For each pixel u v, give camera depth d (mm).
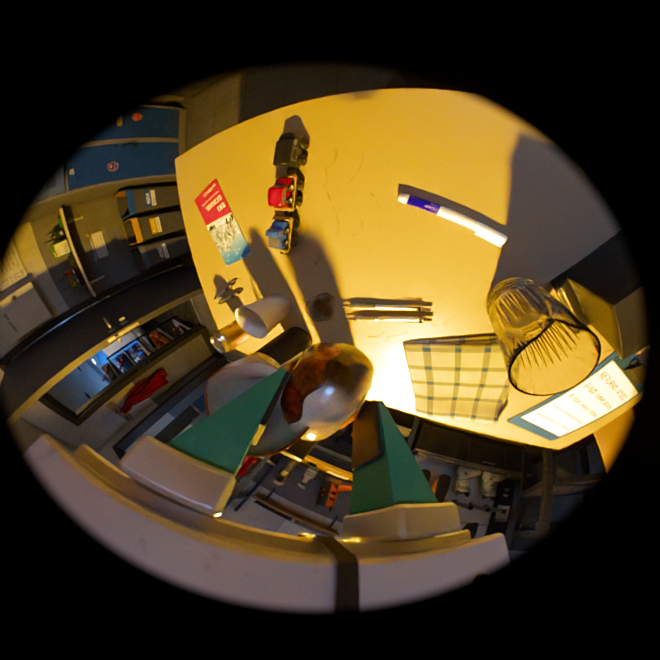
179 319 2826
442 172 141
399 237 225
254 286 415
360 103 102
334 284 323
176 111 441
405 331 317
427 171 148
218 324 616
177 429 3690
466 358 280
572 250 108
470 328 255
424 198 175
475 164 114
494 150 88
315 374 73
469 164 117
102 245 957
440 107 73
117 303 1058
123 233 1073
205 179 268
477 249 184
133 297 1124
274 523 1068
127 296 1154
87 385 2726
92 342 674
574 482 321
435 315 273
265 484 1387
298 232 284
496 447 1234
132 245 1208
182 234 1461
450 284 232
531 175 85
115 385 1495
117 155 435
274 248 287
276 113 138
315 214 252
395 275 264
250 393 63
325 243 279
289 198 218
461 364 292
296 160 180
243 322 380
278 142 151
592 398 160
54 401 831
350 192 208
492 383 279
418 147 129
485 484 1021
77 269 778
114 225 960
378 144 144
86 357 616
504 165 96
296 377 76
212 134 661
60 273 721
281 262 340
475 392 311
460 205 159
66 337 699
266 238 317
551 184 76
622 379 103
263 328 394
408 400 428
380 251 250
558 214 95
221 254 391
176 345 2112
